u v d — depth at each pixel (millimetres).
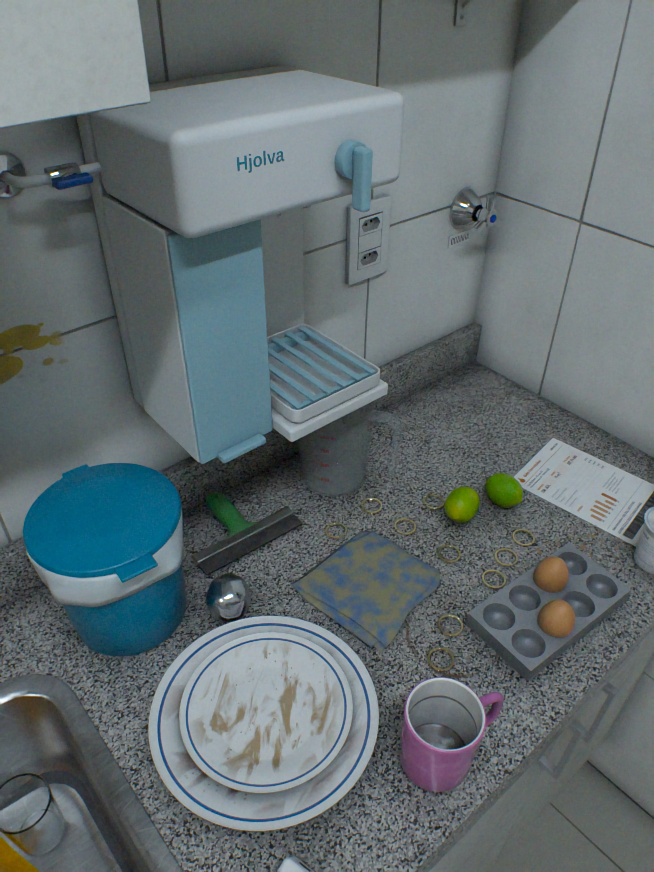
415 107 910
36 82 315
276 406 784
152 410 797
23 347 713
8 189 616
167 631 796
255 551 920
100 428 830
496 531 953
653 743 1357
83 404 797
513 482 967
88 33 319
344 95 610
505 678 768
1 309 675
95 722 720
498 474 980
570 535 947
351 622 823
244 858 615
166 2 631
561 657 790
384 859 616
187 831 633
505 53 973
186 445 753
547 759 924
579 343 1113
